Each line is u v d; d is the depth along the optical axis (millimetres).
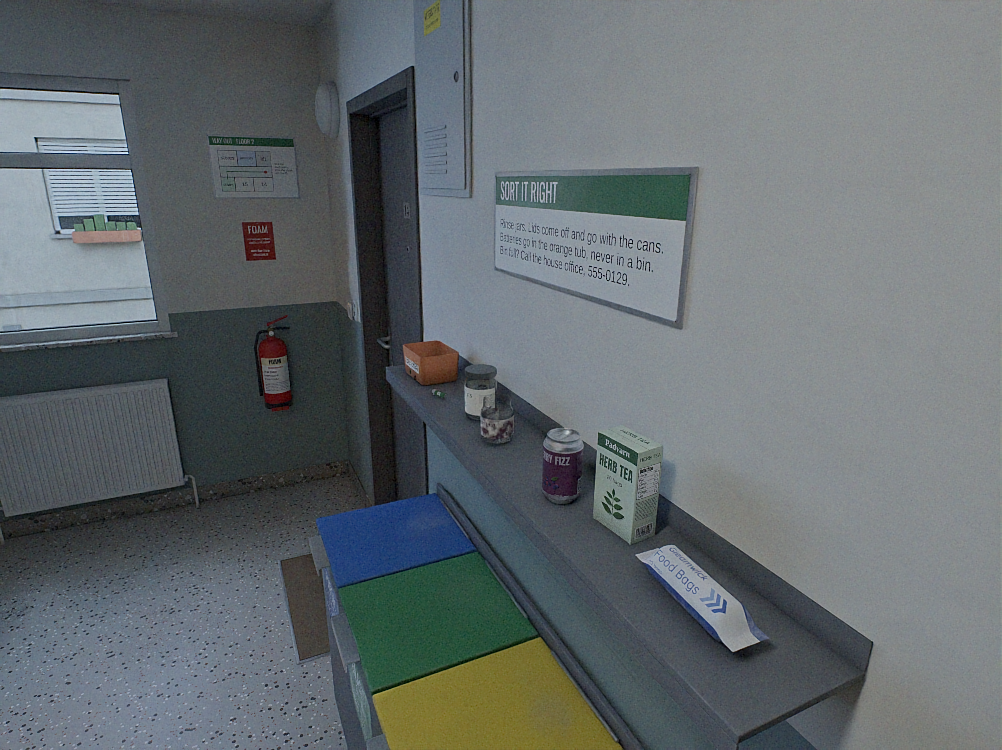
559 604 1314
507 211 1294
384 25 1950
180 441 3268
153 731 1982
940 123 520
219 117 2922
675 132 814
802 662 663
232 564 2852
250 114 2975
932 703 590
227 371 3270
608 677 1160
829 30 600
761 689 627
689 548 869
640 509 864
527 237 1226
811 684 633
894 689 625
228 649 2334
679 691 649
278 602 2598
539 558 1379
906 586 600
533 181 1175
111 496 3116
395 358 2768
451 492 1919
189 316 3113
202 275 3086
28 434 2879
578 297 1089
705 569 822
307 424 3547
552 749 1075
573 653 1283
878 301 590
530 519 944
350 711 1629
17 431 2853
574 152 1042
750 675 645
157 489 3205
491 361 1490
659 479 870
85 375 2986
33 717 2028
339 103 2711
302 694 2132
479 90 1359
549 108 1098
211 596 2631
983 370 514
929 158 532
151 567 2824
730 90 721
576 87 1012
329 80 2849
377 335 2842
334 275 3371
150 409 3076
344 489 3555
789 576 732
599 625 1167
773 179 682
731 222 745
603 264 996
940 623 573
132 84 2740
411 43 1734
